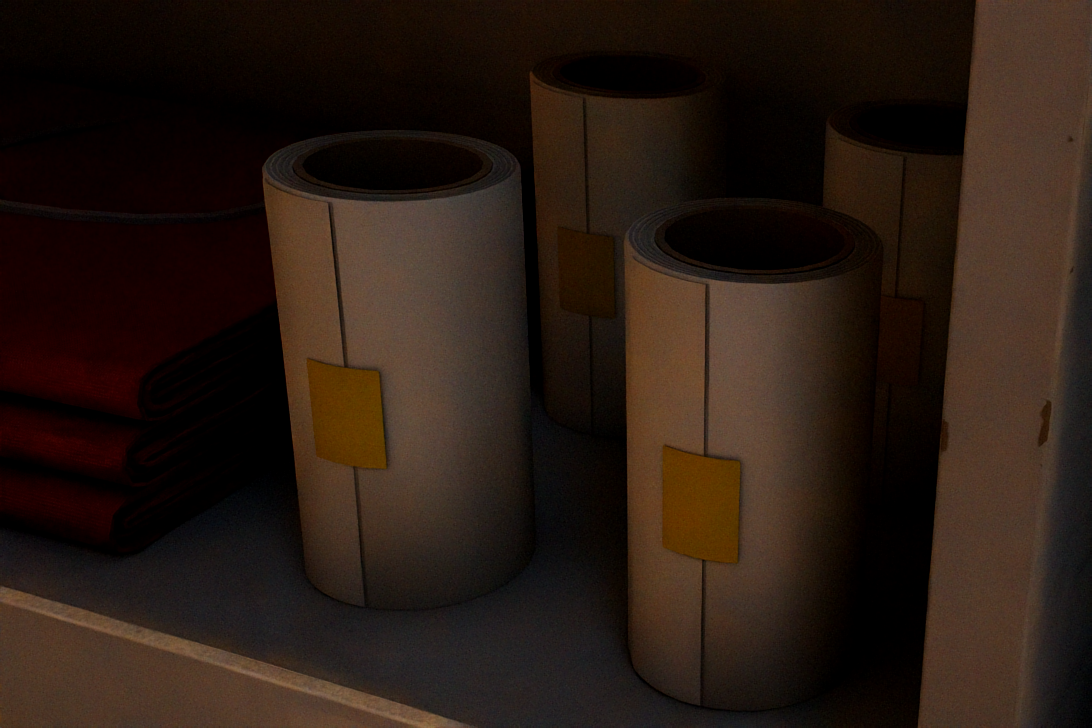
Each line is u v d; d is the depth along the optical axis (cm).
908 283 41.6
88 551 40.3
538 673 36.6
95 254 44.9
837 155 41.4
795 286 31.7
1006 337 25.6
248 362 42.0
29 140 53.1
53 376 39.1
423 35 55.1
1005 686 28.1
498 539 39.1
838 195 41.7
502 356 37.5
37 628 37.3
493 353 37.1
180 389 40.1
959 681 28.4
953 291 25.7
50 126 54.7
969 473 26.8
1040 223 24.6
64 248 45.2
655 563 34.8
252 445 43.5
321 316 35.6
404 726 34.1
